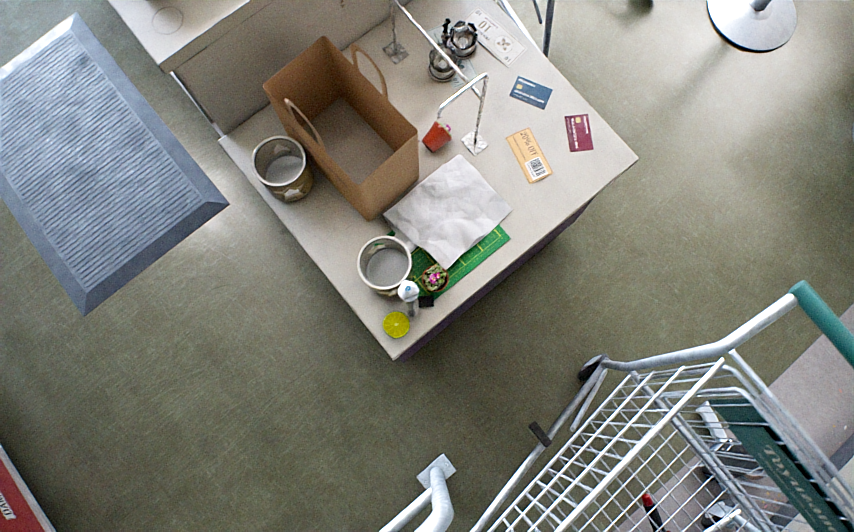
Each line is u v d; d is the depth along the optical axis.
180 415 1.873
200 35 1.108
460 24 1.426
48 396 1.878
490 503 1.834
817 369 1.923
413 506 1.505
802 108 2.096
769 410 0.956
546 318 1.943
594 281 1.969
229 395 1.886
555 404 1.892
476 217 1.375
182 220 1.980
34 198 1.988
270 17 1.196
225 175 2.022
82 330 1.918
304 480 1.840
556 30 2.139
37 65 2.081
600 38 2.135
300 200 1.383
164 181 2.004
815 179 2.046
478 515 1.827
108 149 2.022
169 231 1.973
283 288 1.952
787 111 2.092
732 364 1.923
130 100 2.060
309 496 1.832
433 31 1.467
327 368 1.905
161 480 1.835
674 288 1.967
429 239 1.337
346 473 1.846
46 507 1.814
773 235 2.006
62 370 1.894
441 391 1.895
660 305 1.956
